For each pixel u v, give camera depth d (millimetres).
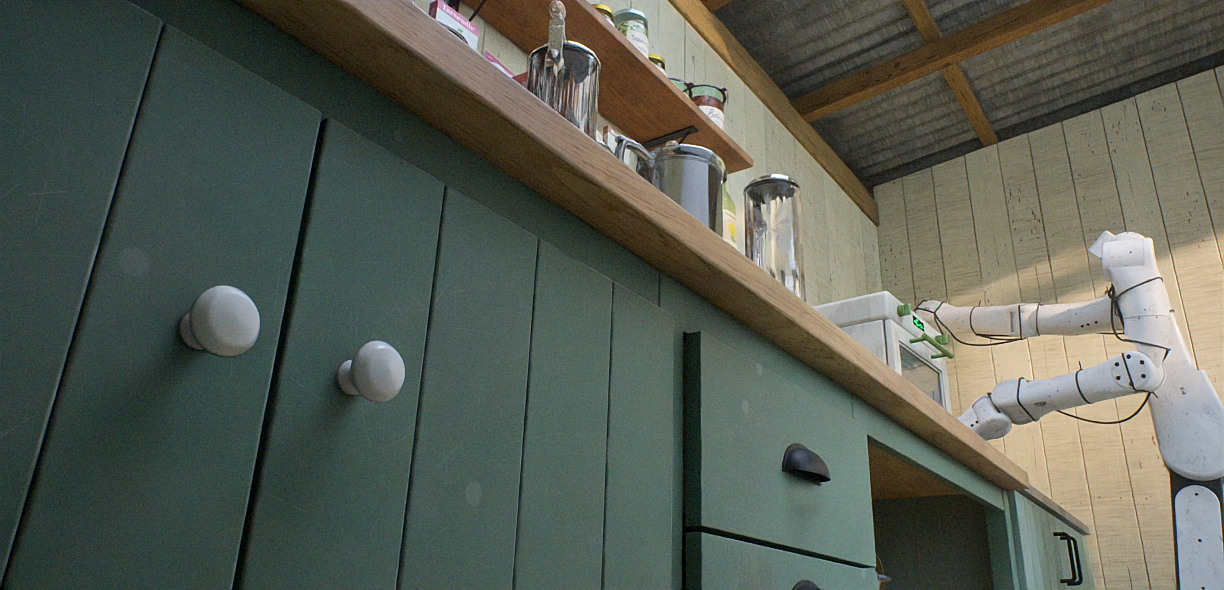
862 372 1138
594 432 674
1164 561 2541
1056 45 2830
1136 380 1918
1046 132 3172
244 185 461
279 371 458
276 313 462
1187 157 2866
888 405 1286
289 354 463
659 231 769
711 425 830
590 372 685
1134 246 1964
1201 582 1862
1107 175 2996
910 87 3003
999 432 2164
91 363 380
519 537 583
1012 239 3118
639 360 748
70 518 361
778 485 925
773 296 933
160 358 405
